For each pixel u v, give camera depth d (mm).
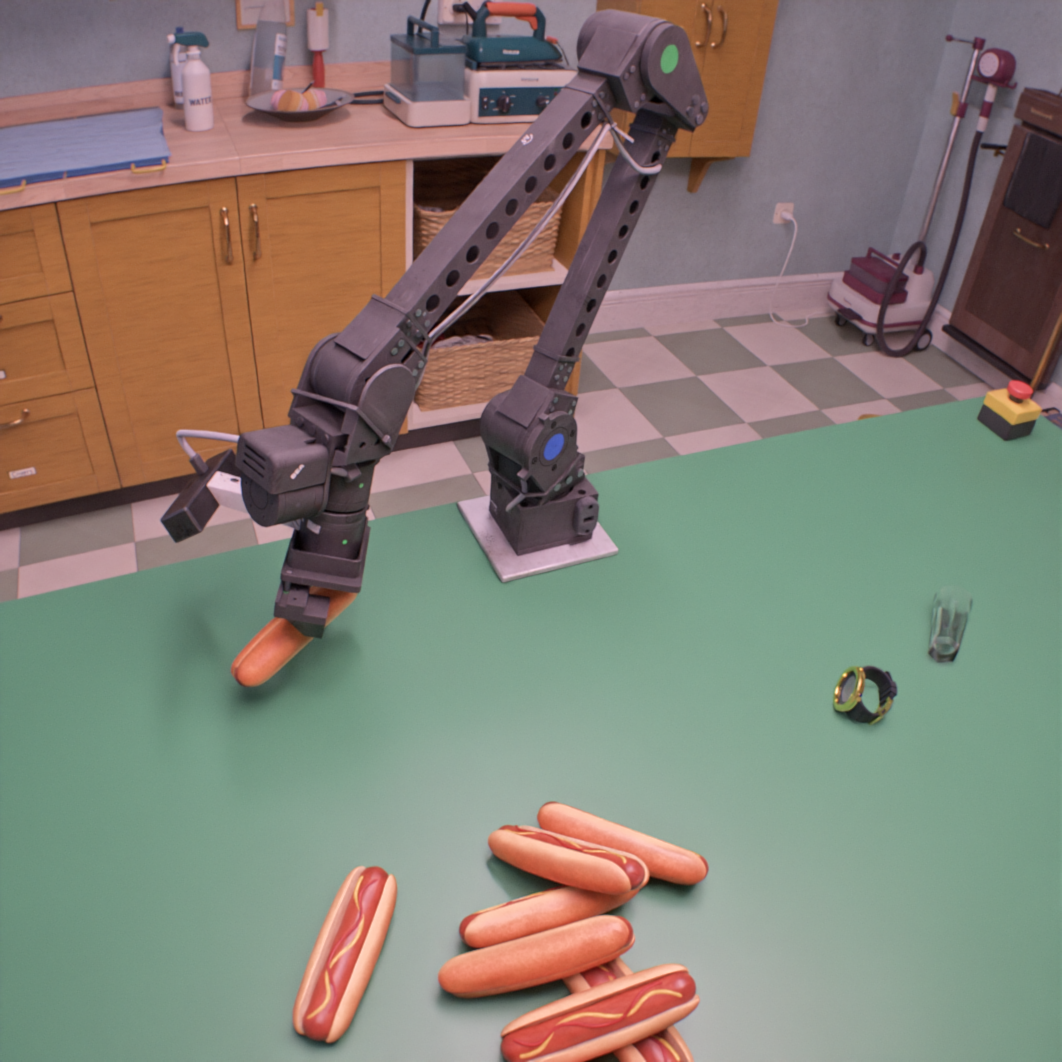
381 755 779
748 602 976
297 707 811
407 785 757
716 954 656
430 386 2340
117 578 918
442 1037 588
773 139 2872
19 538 2034
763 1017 616
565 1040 560
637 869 614
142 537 2080
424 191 2446
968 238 3048
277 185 1760
